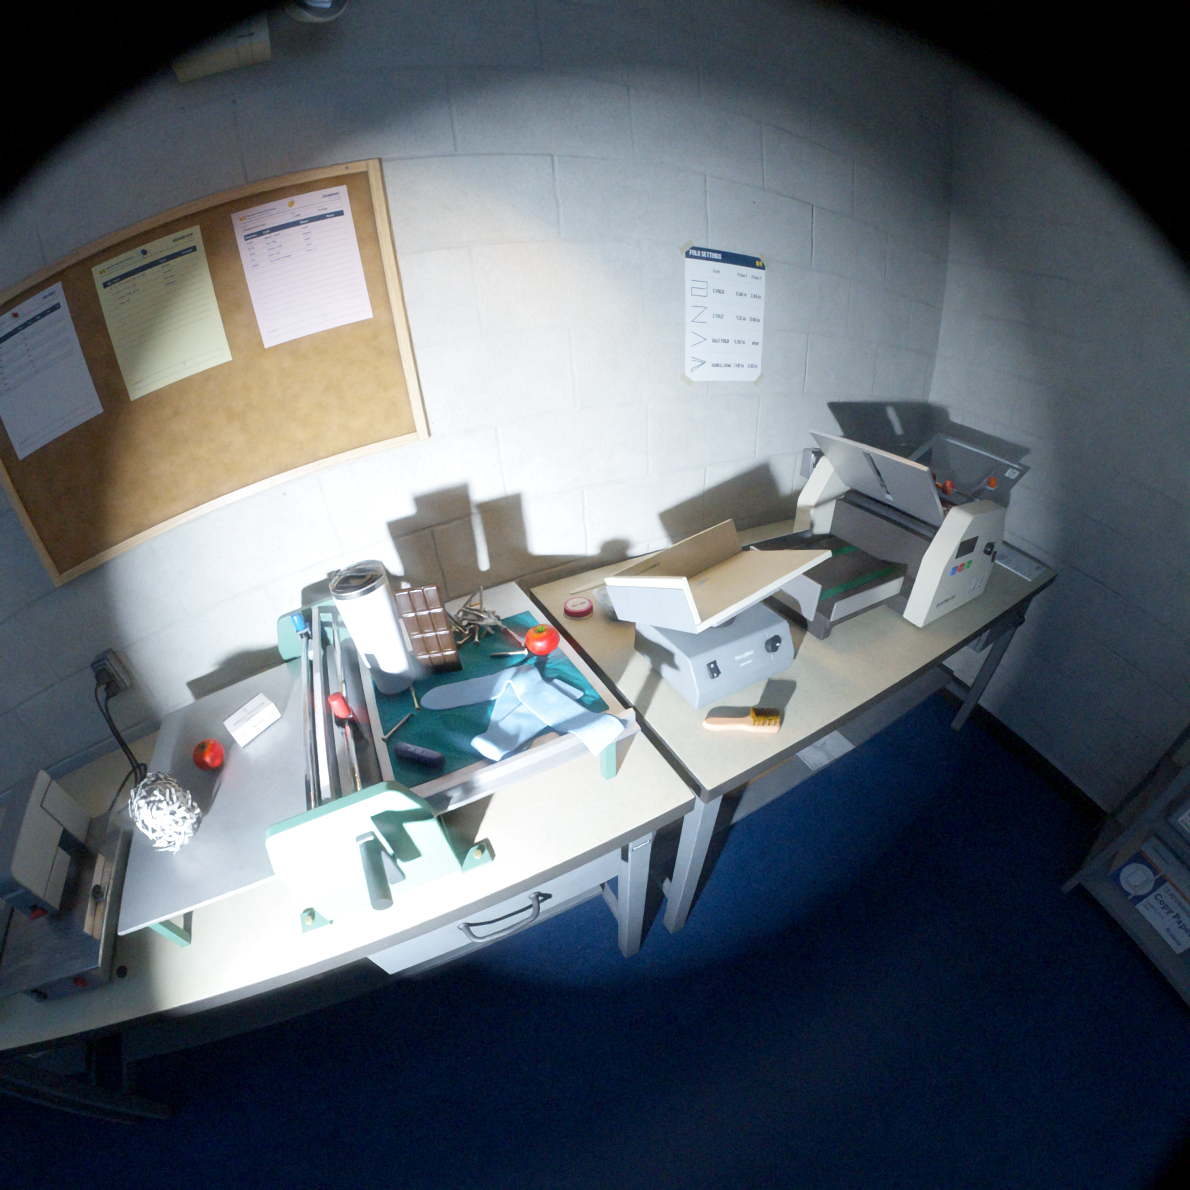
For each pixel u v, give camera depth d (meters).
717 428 1.193
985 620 1.007
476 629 0.879
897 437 1.509
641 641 0.947
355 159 0.485
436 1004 1.249
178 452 0.678
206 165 0.374
